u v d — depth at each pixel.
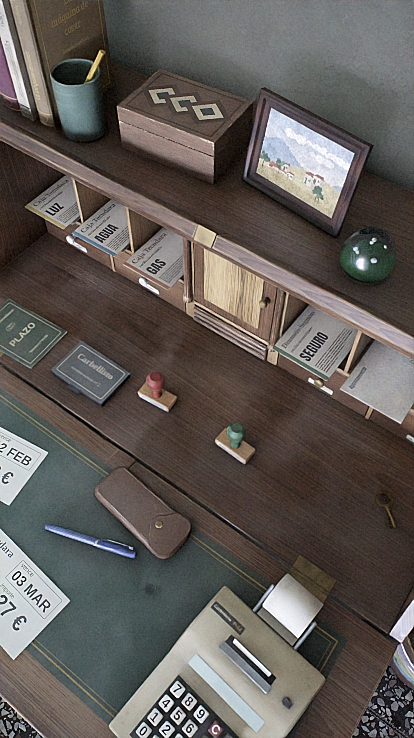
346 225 0.820
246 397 1.011
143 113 0.843
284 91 0.889
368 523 0.892
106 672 0.783
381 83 0.790
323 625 0.814
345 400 0.989
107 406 1.001
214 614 0.769
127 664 0.788
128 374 1.019
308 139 0.768
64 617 0.820
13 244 1.161
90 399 1.009
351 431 0.976
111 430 0.977
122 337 1.079
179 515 0.875
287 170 0.813
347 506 0.906
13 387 1.022
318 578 0.848
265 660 0.740
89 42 0.909
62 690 0.772
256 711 0.715
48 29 0.836
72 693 0.771
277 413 0.994
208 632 0.758
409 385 0.911
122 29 0.996
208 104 0.854
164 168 0.886
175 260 1.051
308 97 0.871
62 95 0.855
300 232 0.813
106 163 0.892
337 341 0.949
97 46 0.926
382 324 0.702
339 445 0.962
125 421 0.986
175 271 1.037
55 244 1.206
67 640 0.804
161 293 1.113
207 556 0.865
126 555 0.858
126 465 0.943
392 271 0.774
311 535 0.882
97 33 0.913
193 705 0.726
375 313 0.715
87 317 1.104
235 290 0.958
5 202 1.089
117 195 0.837
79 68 0.887
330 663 0.789
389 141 0.841
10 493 0.917
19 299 1.128
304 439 0.968
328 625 0.814
